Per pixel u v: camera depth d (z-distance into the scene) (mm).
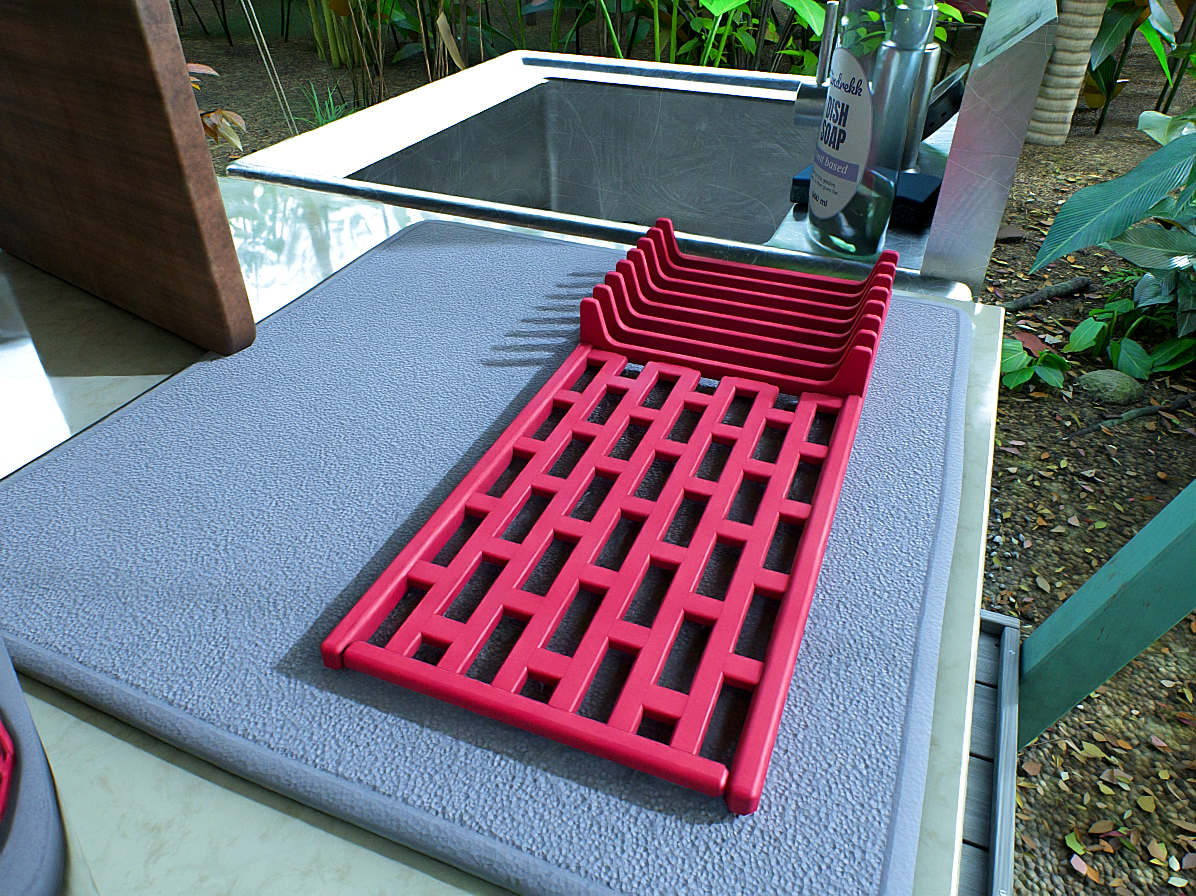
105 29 381
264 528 348
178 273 450
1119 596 1192
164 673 288
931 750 271
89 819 252
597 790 252
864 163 576
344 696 280
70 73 419
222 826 250
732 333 459
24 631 303
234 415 417
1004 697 1300
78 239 509
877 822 244
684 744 253
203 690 282
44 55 427
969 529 359
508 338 482
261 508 359
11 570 328
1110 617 1216
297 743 265
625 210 1160
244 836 248
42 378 458
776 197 1068
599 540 328
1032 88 480
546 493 354
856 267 572
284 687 283
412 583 312
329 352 468
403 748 264
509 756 262
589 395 413
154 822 251
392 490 369
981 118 498
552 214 648
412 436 402
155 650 296
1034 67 474
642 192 1137
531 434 395
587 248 588
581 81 1091
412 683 272
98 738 274
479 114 979
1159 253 2382
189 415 417
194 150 401
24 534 345
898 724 271
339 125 857
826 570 329
